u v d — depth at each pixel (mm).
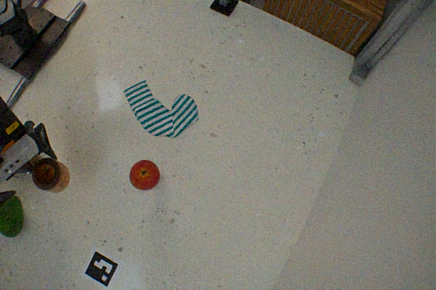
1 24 625
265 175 717
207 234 678
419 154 342
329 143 742
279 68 789
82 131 729
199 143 731
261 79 779
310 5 1086
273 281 654
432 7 468
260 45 805
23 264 638
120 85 763
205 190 704
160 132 732
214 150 728
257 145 734
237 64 788
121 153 719
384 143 469
